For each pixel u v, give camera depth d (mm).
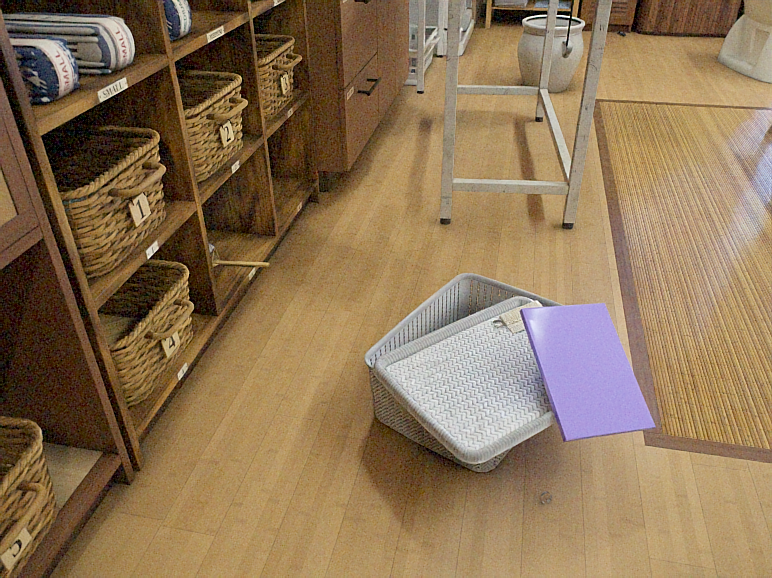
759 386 1299
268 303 1561
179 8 1136
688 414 1237
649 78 3070
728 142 2386
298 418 1241
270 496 1090
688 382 1311
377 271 1675
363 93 2022
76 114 881
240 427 1223
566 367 1059
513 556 992
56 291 891
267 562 988
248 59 1432
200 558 995
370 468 1137
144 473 1134
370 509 1066
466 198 2024
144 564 988
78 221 947
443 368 1133
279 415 1248
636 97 2835
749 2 2959
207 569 980
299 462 1150
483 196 2034
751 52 3082
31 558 912
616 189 2065
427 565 981
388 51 2399
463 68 3251
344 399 1282
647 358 1374
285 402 1277
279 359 1387
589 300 1555
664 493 1086
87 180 1204
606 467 1133
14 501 861
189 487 1108
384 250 1764
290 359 1386
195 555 1000
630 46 3578
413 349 1170
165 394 1199
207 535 1029
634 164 2229
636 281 1624
